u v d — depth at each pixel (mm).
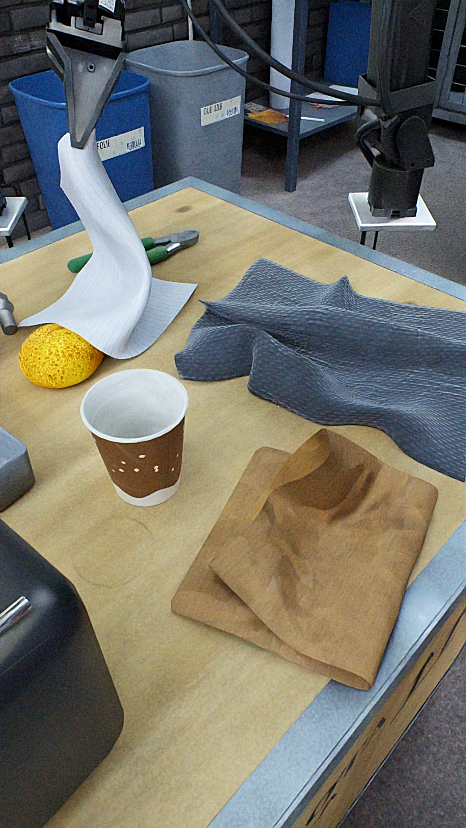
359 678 334
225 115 2113
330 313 530
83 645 222
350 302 601
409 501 406
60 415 495
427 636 356
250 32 2524
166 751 311
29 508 425
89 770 274
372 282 641
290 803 293
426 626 358
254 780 300
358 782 658
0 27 1821
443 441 464
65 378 504
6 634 198
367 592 355
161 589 378
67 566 391
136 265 540
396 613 351
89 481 443
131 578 384
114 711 274
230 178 2302
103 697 256
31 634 201
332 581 373
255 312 556
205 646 351
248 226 737
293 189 2478
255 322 553
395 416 462
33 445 470
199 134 2081
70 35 449
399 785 918
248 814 290
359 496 411
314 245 701
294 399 484
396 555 372
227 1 2366
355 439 472
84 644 223
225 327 519
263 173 2627
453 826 879
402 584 361
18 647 198
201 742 314
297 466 412
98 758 276
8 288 637
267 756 308
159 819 289
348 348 534
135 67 2030
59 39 459
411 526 390
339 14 2665
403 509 402
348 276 650
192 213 764
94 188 508
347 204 2396
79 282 625
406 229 721
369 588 357
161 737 316
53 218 2078
